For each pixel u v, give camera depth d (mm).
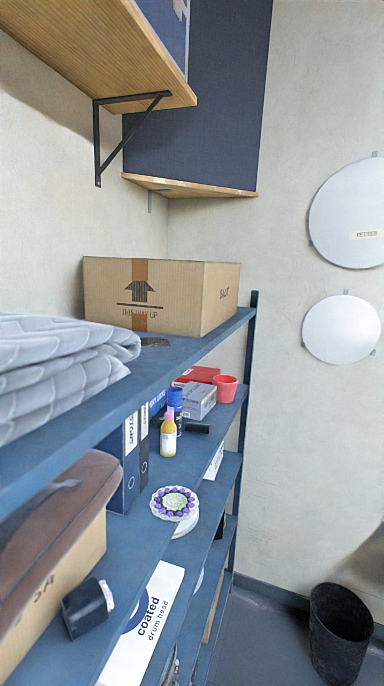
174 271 874
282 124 1396
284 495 1756
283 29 1328
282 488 1751
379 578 1678
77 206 1035
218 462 1597
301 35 1313
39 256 917
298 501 1736
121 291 937
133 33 731
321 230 1411
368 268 1401
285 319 1560
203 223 1593
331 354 1504
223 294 1087
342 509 1665
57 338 439
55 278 984
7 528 396
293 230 1467
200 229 1604
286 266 1508
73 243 1037
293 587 1857
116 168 1201
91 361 516
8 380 366
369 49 1253
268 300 1567
